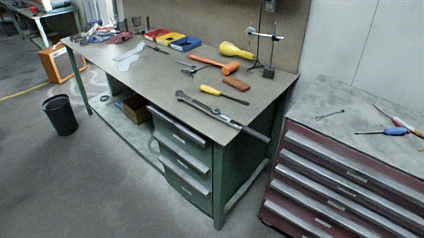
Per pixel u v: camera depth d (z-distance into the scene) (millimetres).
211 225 1396
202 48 1581
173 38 1739
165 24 1844
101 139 1988
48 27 4855
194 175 1186
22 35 4369
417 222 628
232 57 1469
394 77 964
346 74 1126
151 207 1472
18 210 1335
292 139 828
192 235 1327
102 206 1427
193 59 1418
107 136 2029
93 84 2817
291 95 1416
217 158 939
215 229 1373
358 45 1018
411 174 606
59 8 2823
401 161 651
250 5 1283
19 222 1273
